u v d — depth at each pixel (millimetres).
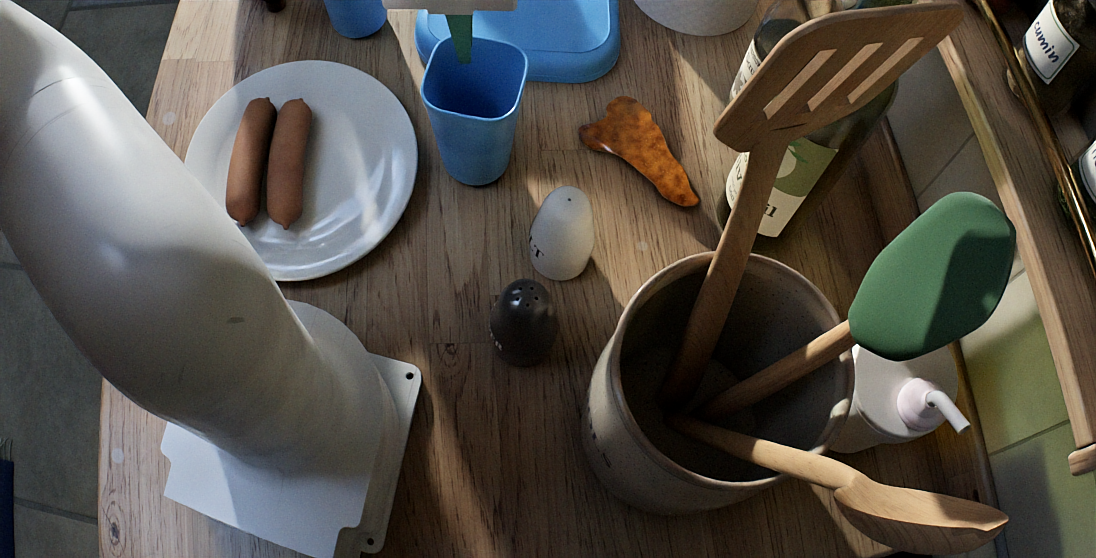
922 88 512
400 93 567
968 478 416
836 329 326
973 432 420
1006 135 331
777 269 362
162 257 184
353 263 480
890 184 546
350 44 587
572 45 588
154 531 338
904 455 454
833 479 247
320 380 306
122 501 343
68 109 203
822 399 354
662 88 609
